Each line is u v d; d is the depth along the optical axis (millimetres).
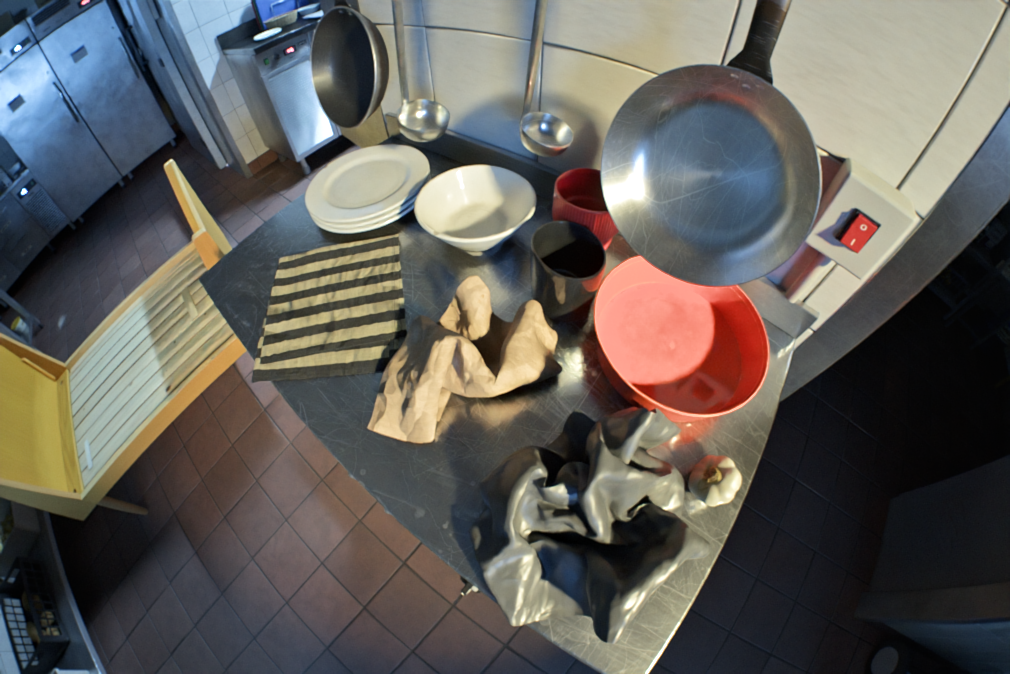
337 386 373
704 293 420
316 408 360
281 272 452
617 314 414
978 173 142
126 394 926
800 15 179
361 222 466
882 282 275
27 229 1644
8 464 486
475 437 345
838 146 233
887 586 754
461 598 969
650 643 241
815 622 820
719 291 403
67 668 448
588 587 235
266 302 435
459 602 963
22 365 735
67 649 491
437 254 469
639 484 251
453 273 451
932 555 639
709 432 341
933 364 1320
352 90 468
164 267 1211
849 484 1068
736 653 816
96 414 877
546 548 274
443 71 466
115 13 1621
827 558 937
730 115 236
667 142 281
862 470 1089
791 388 464
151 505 1042
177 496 1077
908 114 167
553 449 335
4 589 443
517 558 260
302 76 1631
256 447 1208
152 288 1185
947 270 1312
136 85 1957
